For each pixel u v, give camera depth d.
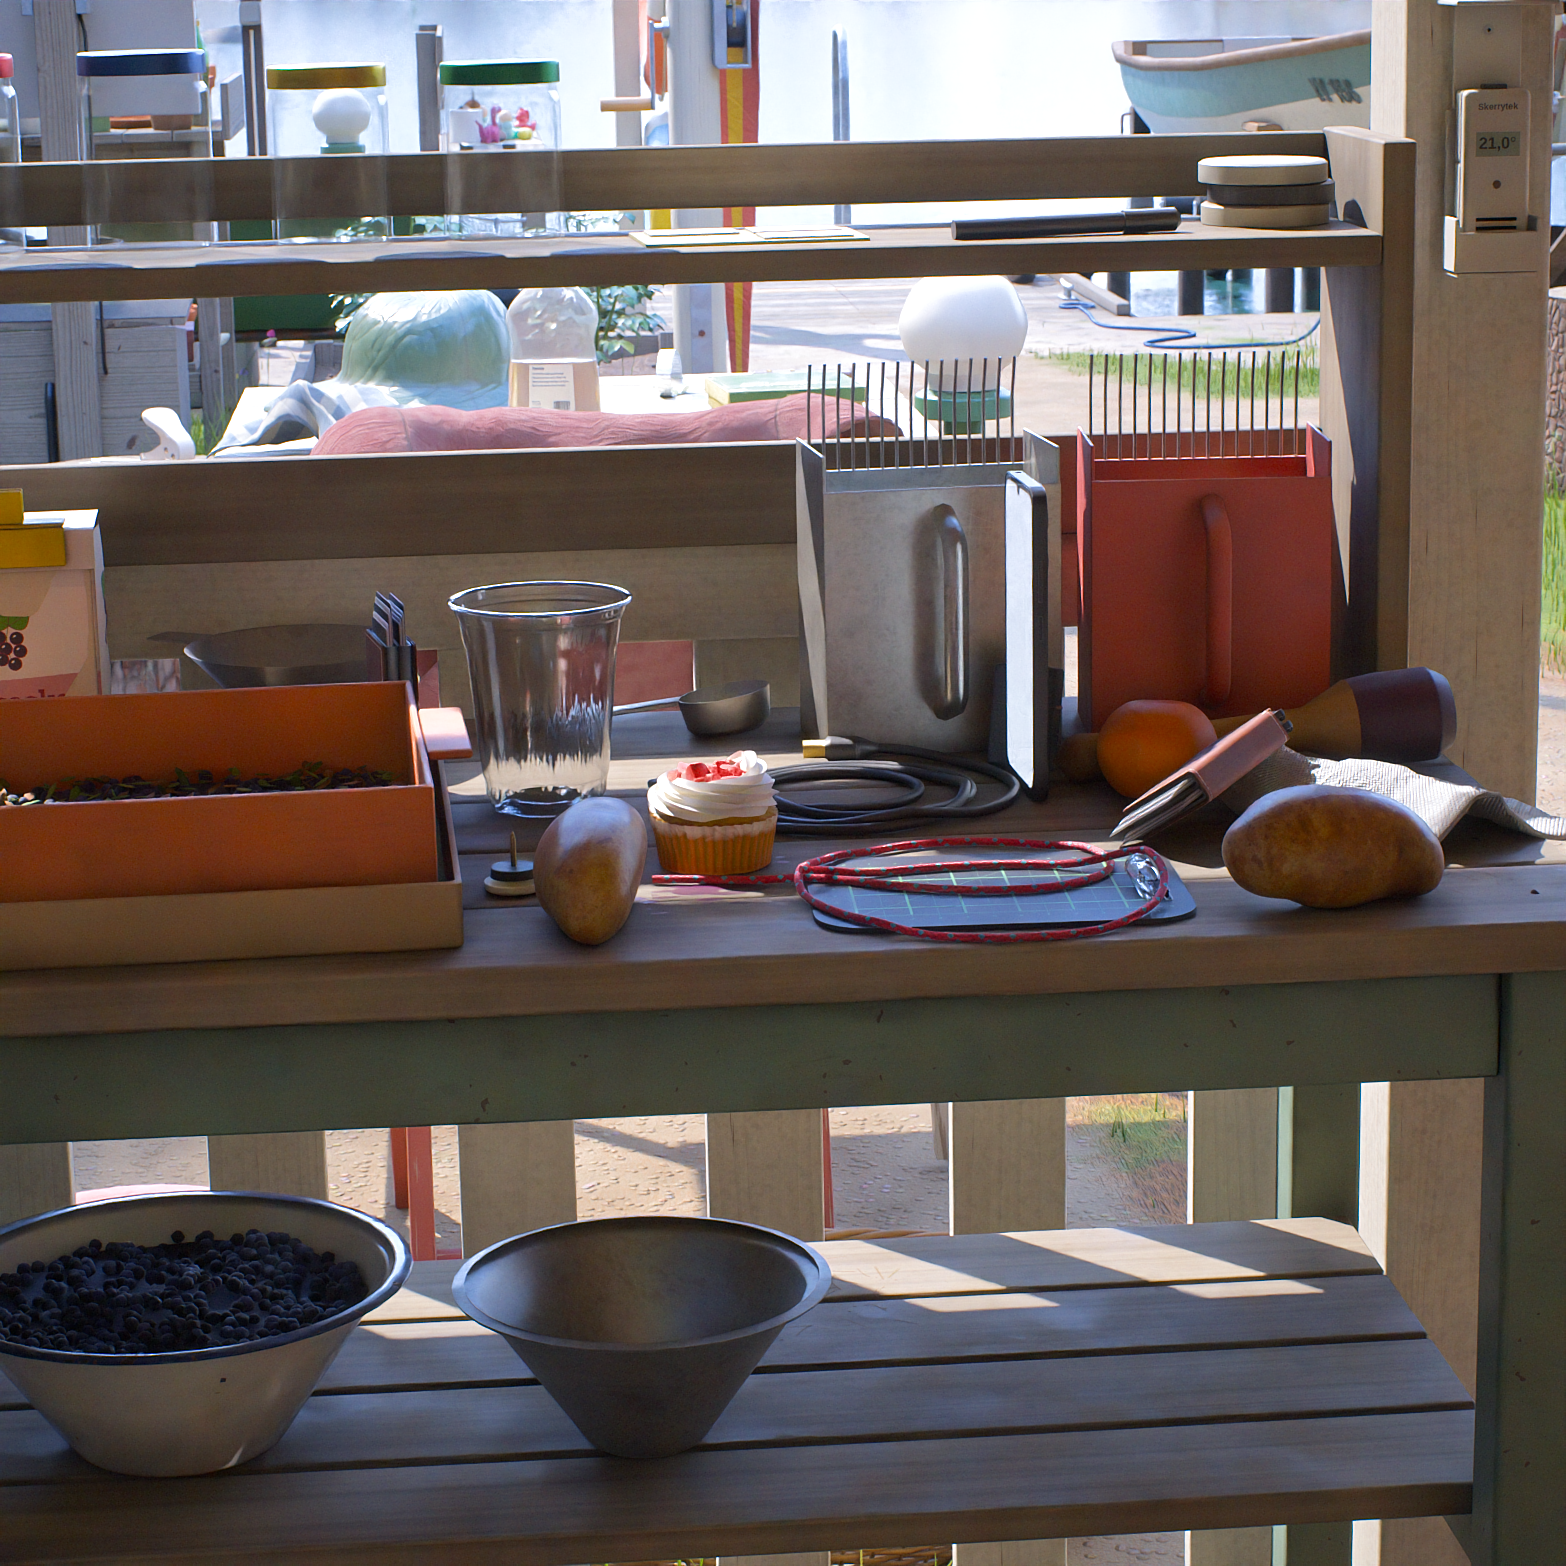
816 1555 2.364
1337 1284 2.128
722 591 2.209
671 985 1.684
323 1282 1.948
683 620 2.211
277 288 1.988
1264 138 2.156
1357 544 2.122
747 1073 1.732
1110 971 1.701
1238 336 10.838
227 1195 2.029
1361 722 2.004
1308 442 2.140
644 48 11.307
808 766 2.035
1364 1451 1.896
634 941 1.714
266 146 10.918
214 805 1.696
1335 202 2.142
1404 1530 2.357
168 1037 1.704
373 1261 1.954
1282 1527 2.305
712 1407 1.886
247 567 2.181
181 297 1.986
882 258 2.013
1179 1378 1.996
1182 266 2.029
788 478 2.176
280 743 1.944
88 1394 1.833
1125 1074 1.748
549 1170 2.291
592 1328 1.965
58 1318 1.909
